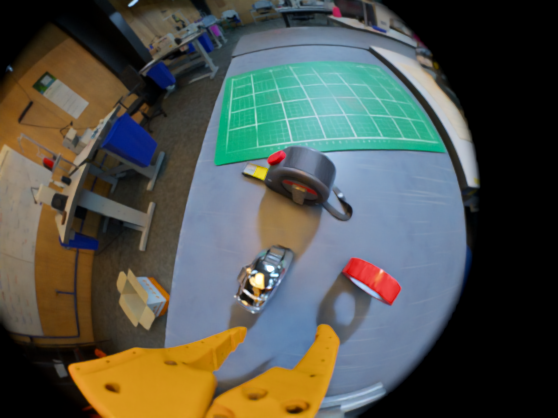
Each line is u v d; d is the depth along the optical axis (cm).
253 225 18.1
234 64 36.2
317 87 20.4
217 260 18.5
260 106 24.1
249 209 19.0
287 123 20.6
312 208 15.8
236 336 6.9
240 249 17.8
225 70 187.5
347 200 14.1
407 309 5.5
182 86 212.3
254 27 293.7
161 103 234.4
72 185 78.5
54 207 65.2
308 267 13.9
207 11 308.7
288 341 11.4
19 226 66.8
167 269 108.8
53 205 64.5
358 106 15.9
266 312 13.9
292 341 11.2
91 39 83.8
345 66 19.1
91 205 81.8
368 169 13.6
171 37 125.3
